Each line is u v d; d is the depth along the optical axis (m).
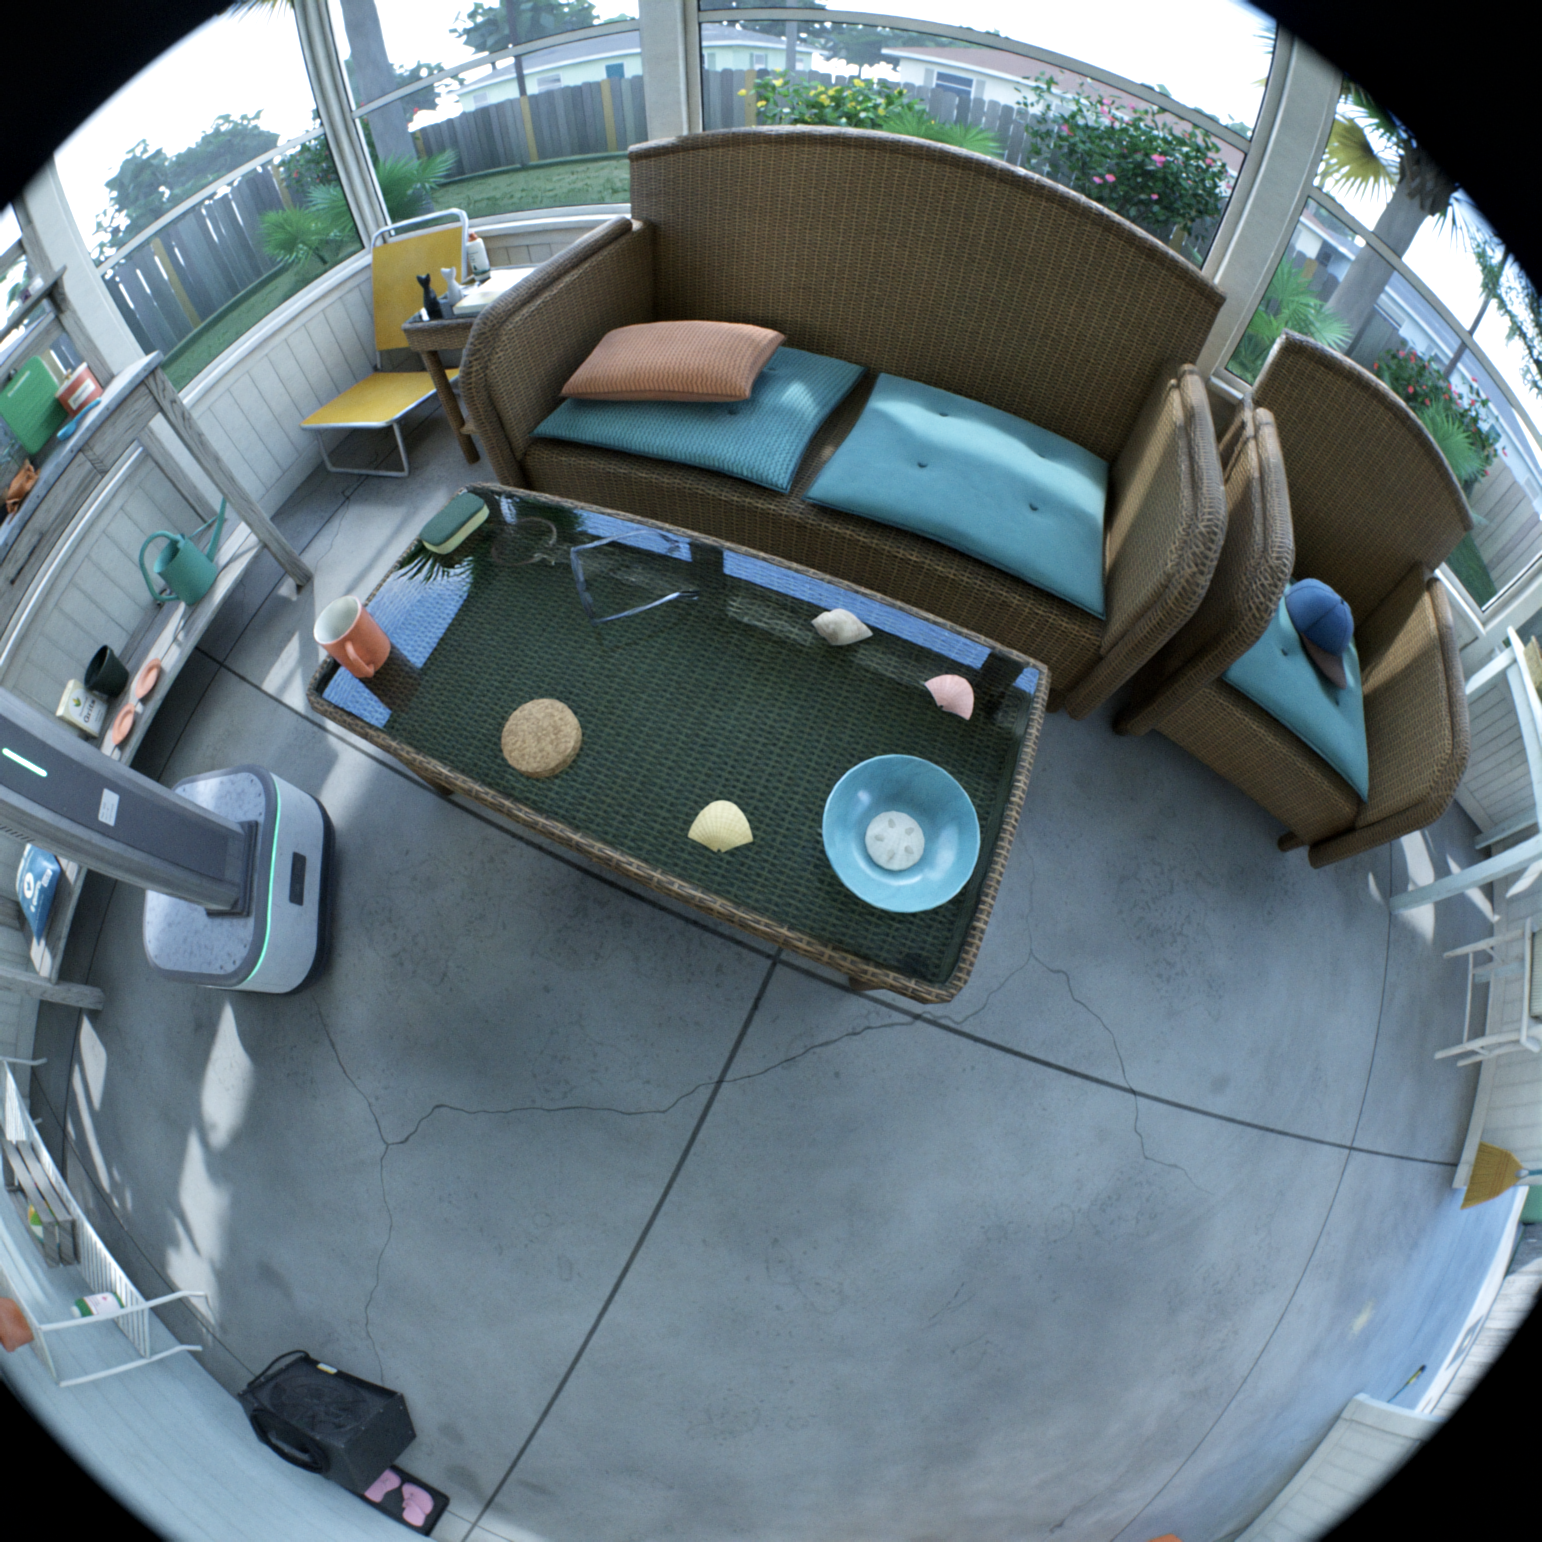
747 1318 0.800
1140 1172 0.860
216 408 1.053
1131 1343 0.701
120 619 1.062
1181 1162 0.856
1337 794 0.817
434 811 1.132
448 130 3.618
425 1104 0.933
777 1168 0.908
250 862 0.817
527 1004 1.006
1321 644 0.785
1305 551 0.908
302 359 1.251
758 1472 0.643
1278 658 0.826
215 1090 0.898
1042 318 0.862
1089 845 1.098
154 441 0.860
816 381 1.045
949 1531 0.509
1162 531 0.733
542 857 1.100
